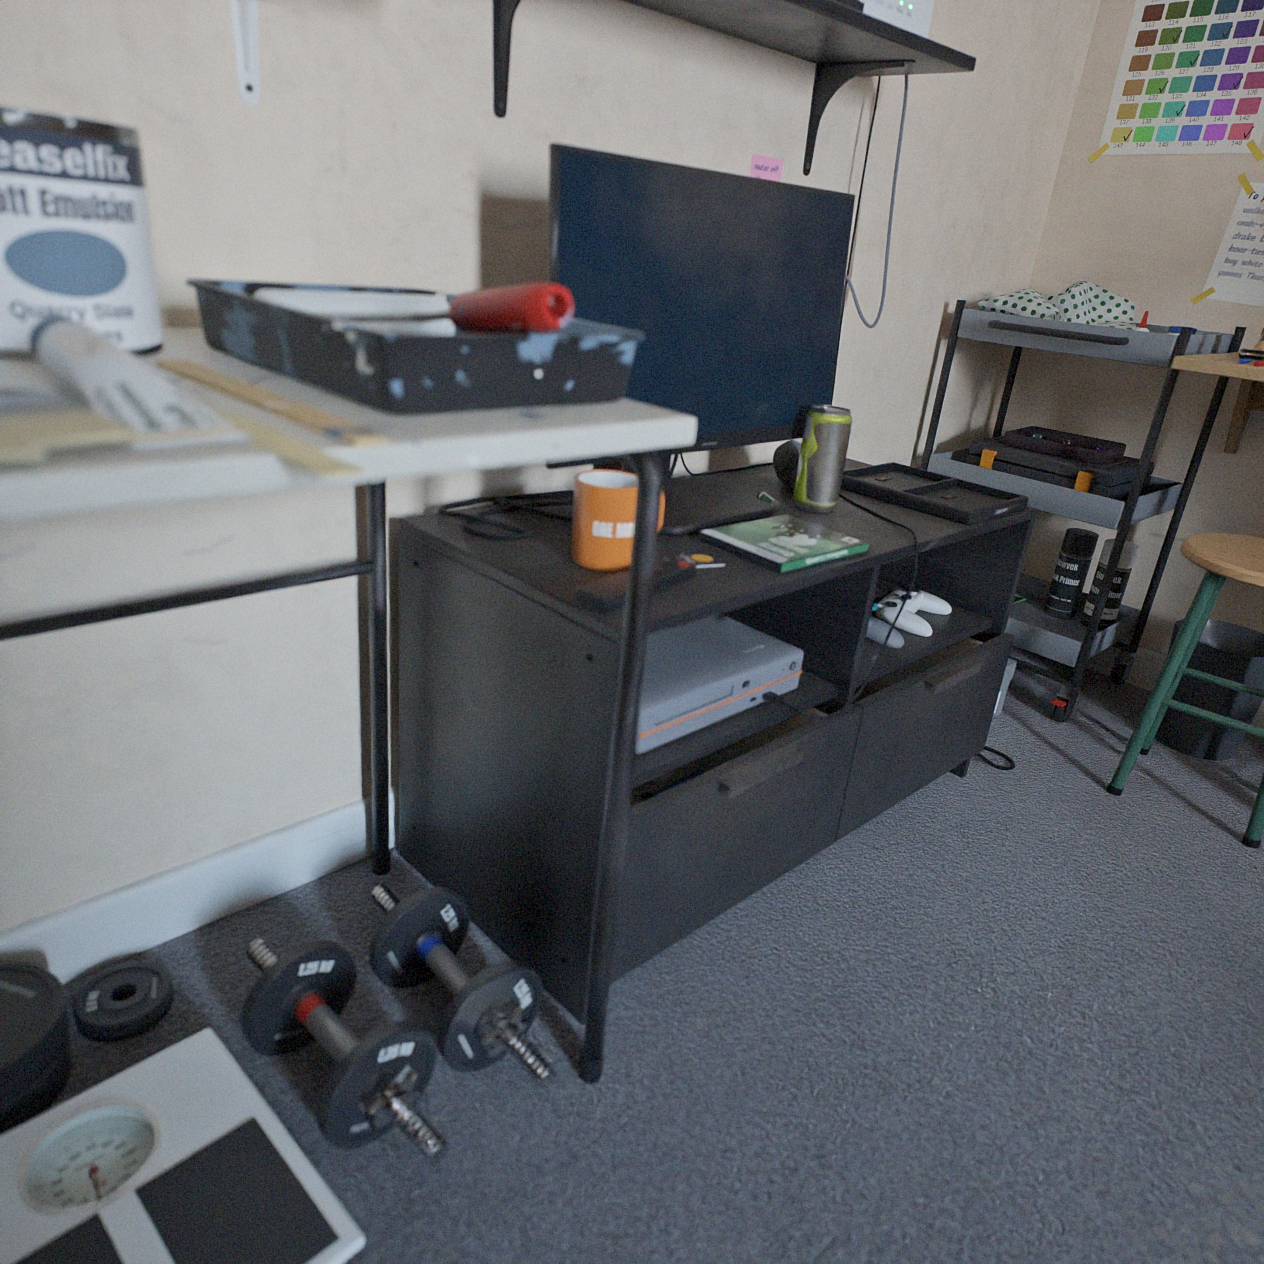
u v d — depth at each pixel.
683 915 1.121
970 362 2.085
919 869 1.424
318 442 0.545
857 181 1.598
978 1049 1.111
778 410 1.317
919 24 1.366
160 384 0.549
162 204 0.894
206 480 0.491
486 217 1.133
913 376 1.939
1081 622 2.082
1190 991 1.239
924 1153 0.977
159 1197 0.811
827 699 1.269
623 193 1.023
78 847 1.049
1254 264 1.845
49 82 0.808
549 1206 0.886
